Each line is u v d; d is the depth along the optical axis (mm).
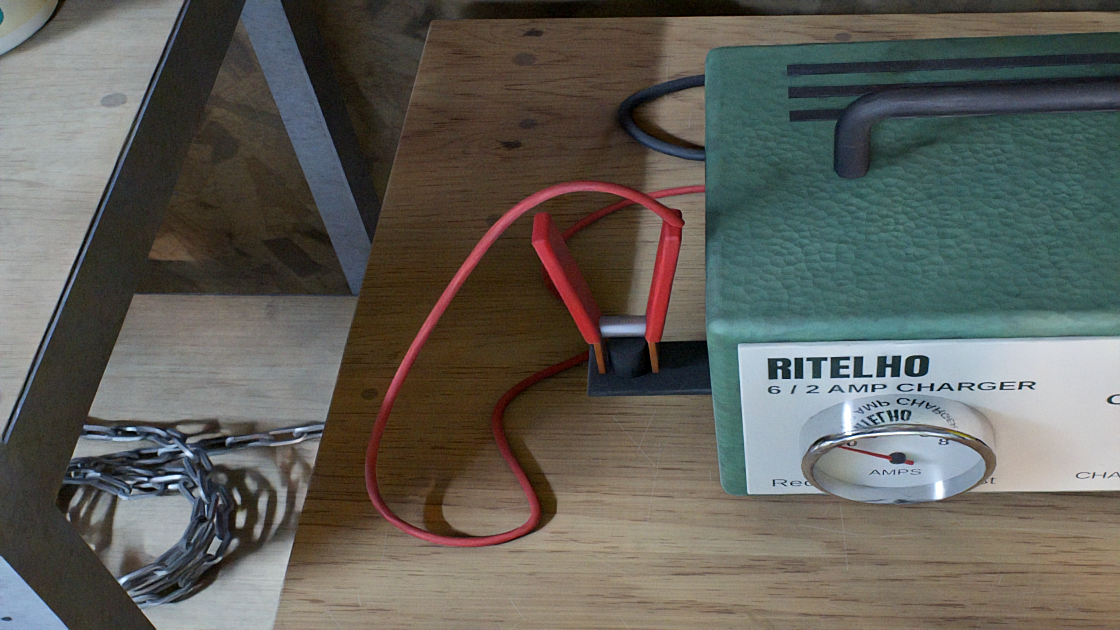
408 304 801
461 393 762
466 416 753
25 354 635
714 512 706
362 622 686
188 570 1026
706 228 626
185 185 1159
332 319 1172
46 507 635
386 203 849
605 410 748
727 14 975
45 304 651
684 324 777
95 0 779
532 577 693
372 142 1102
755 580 682
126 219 708
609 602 682
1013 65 662
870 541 690
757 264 605
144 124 725
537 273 807
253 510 1069
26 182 699
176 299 1199
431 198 848
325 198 1094
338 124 1001
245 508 1070
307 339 1162
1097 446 641
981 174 625
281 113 1024
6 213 688
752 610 673
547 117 881
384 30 1010
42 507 632
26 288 658
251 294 1197
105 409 1136
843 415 617
